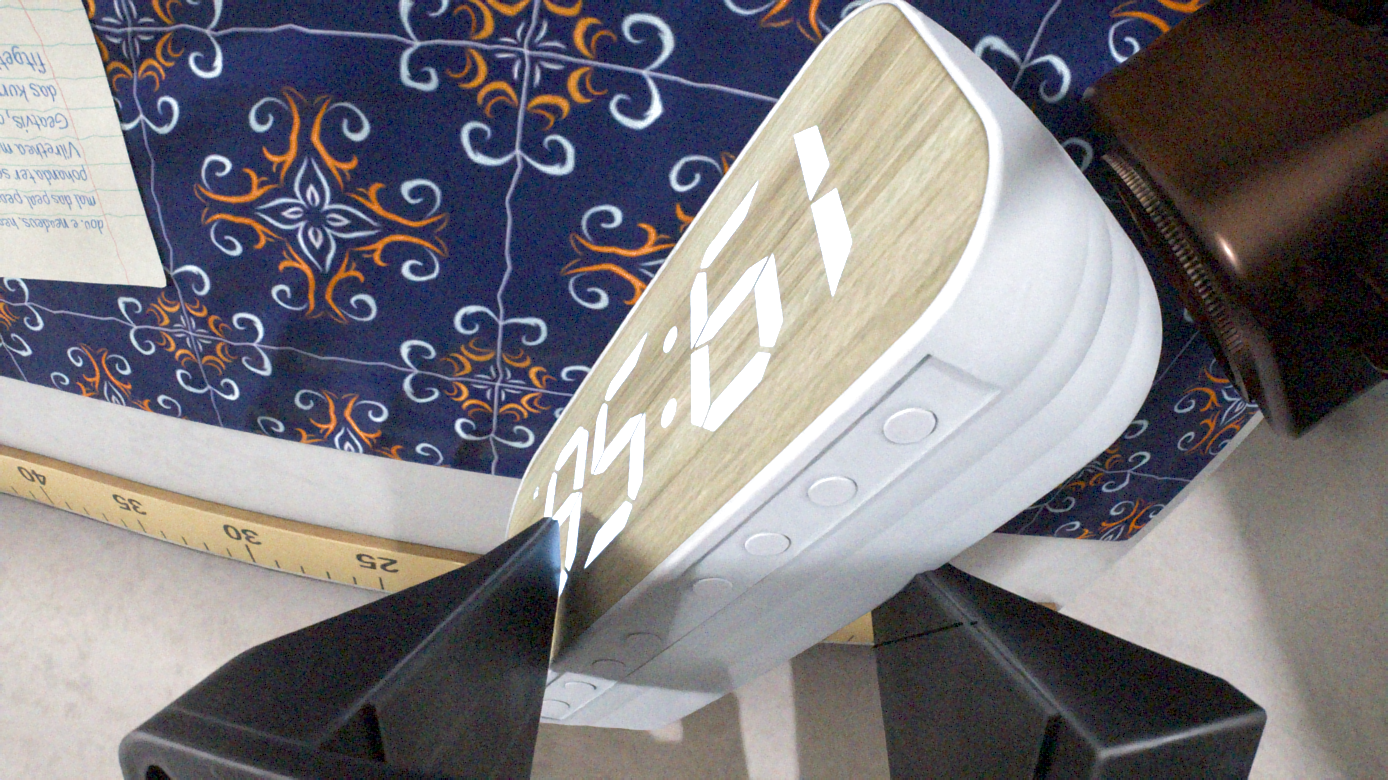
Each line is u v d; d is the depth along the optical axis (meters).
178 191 0.126
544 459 0.175
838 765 0.250
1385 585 0.393
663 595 0.100
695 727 0.250
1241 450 0.456
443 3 0.104
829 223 0.087
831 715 0.264
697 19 0.109
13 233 0.127
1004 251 0.061
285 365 0.163
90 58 0.100
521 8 0.106
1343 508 0.445
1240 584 0.360
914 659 0.098
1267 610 0.350
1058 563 0.241
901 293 0.069
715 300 0.112
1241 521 0.400
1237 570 0.368
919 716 0.093
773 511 0.085
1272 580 0.369
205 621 0.224
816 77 0.107
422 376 0.167
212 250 0.137
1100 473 0.199
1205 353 0.163
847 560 0.094
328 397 0.172
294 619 0.237
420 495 0.204
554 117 0.121
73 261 0.135
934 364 0.067
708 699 0.135
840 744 0.256
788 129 0.110
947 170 0.069
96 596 0.212
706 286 0.117
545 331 0.157
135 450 0.191
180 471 0.199
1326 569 0.389
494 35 0.109
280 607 0.238
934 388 0.070
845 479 0.080
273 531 0.212
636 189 0.132
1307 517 0.424
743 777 0.240
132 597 0.218
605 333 0.158
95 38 0.098
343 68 0.111
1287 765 0.274
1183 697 0.055
